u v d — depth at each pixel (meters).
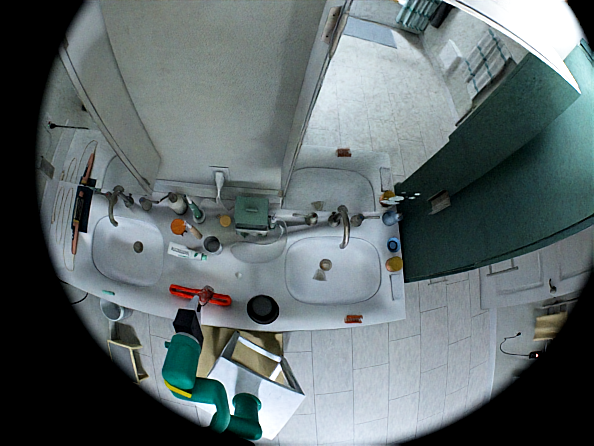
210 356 1.344
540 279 1.369
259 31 0.408
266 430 0.632
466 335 1.802
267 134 0.696
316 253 1.222
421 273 0.982
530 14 0.321
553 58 0.311
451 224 0.853
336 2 0.289
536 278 1.412
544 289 1.286
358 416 1.301
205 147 0.737
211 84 0.513
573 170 0.390
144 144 0.629
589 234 0.994
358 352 1.608
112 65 0.383
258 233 0.978
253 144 0.736
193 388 0.340
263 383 0.770
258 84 0.528
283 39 0.429
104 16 0.290
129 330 1.222
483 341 1.787
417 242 1.051
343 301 1.080
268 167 0.866
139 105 0.536
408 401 1.416
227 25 0.388
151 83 0.480
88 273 0.711
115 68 0.399
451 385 1.521
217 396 0.343
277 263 1.001
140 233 1.028
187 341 0.422
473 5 0.245
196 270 0.900
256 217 0.879
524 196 0.549
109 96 0.400
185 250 0.912
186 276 0.876
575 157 0.385
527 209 0.532
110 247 0.930
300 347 1.550
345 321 0.940
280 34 0.419
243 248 0.994
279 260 1.009
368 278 1.179
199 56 0.440
